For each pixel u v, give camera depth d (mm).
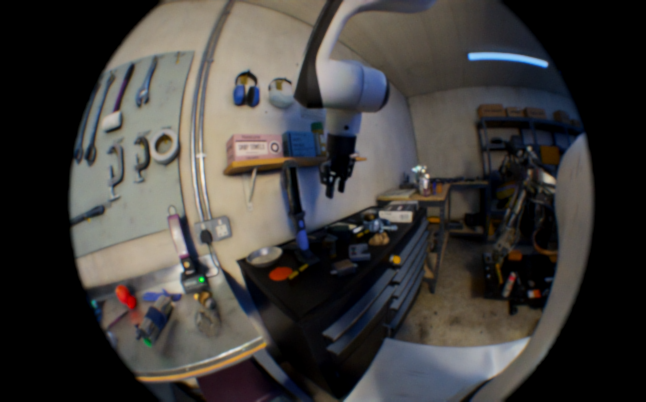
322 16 120
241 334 229
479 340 491
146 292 239
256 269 514
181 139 428
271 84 703
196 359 124
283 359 721
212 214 549
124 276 196
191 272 364
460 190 2268
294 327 286
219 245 566
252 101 584
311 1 551
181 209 429
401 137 2090
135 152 258
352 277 428
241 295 615
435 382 116
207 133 510
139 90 176
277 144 621
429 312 983
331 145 378
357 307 383
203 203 521
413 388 123
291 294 375
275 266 532
